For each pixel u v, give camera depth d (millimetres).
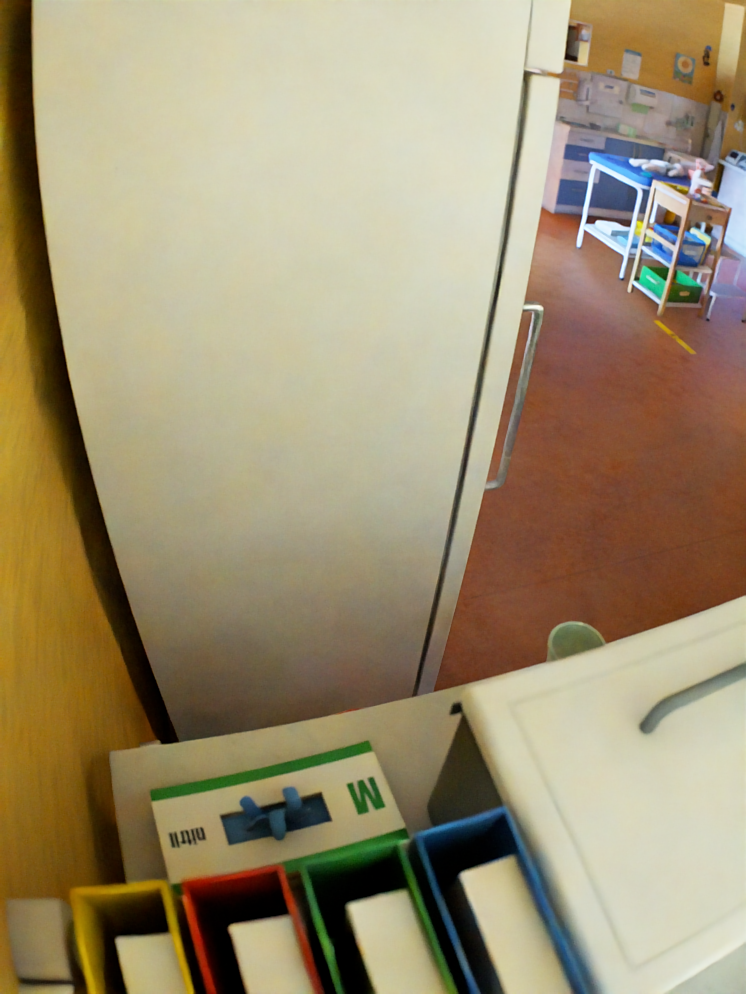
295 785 600
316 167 654
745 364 3427
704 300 3769
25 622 564
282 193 665
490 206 743
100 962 273
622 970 319
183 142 589
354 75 588
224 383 810
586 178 5050
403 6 540
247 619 1131
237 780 598
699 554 2197
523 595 2018
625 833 400
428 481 1033
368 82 598
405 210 720
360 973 328
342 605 1180
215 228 670
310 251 724
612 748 454
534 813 415
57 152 547
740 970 474
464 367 903
